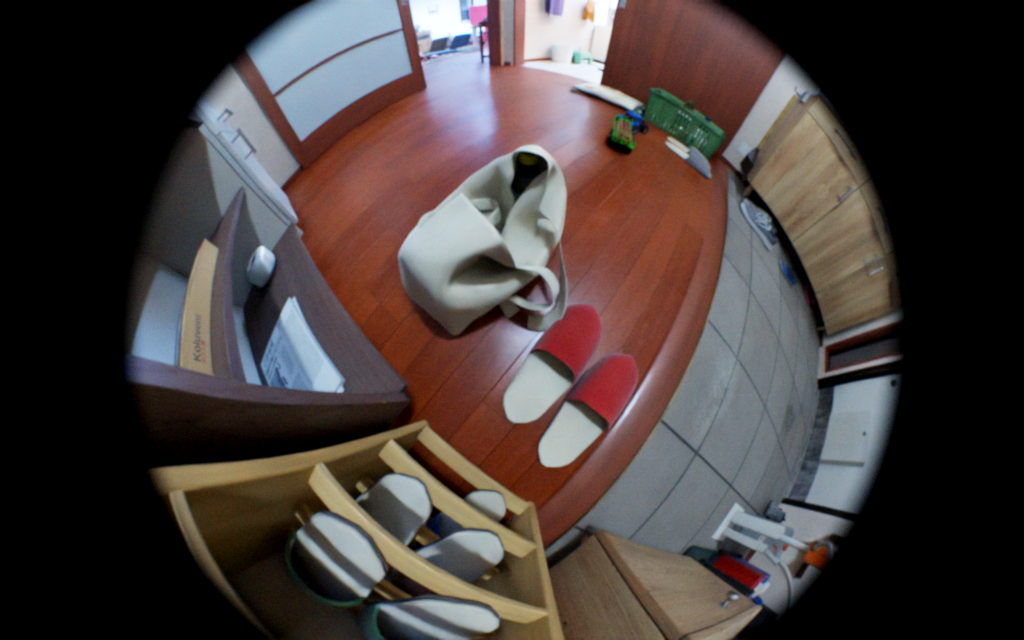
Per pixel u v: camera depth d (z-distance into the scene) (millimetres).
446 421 446
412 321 489
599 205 560
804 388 420
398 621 60
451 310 370
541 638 52
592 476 416
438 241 317
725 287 517
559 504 402
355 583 75
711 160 712
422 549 218
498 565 243
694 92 411
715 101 349
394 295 502
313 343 343
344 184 606
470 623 72
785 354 467
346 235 546
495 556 217
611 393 398
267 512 55
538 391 445
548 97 747
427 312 485
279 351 339
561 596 202
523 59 924
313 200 602
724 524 329
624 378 411
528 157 337
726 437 420
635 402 450
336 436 199
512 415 435
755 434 410
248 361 317
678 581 127
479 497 371
